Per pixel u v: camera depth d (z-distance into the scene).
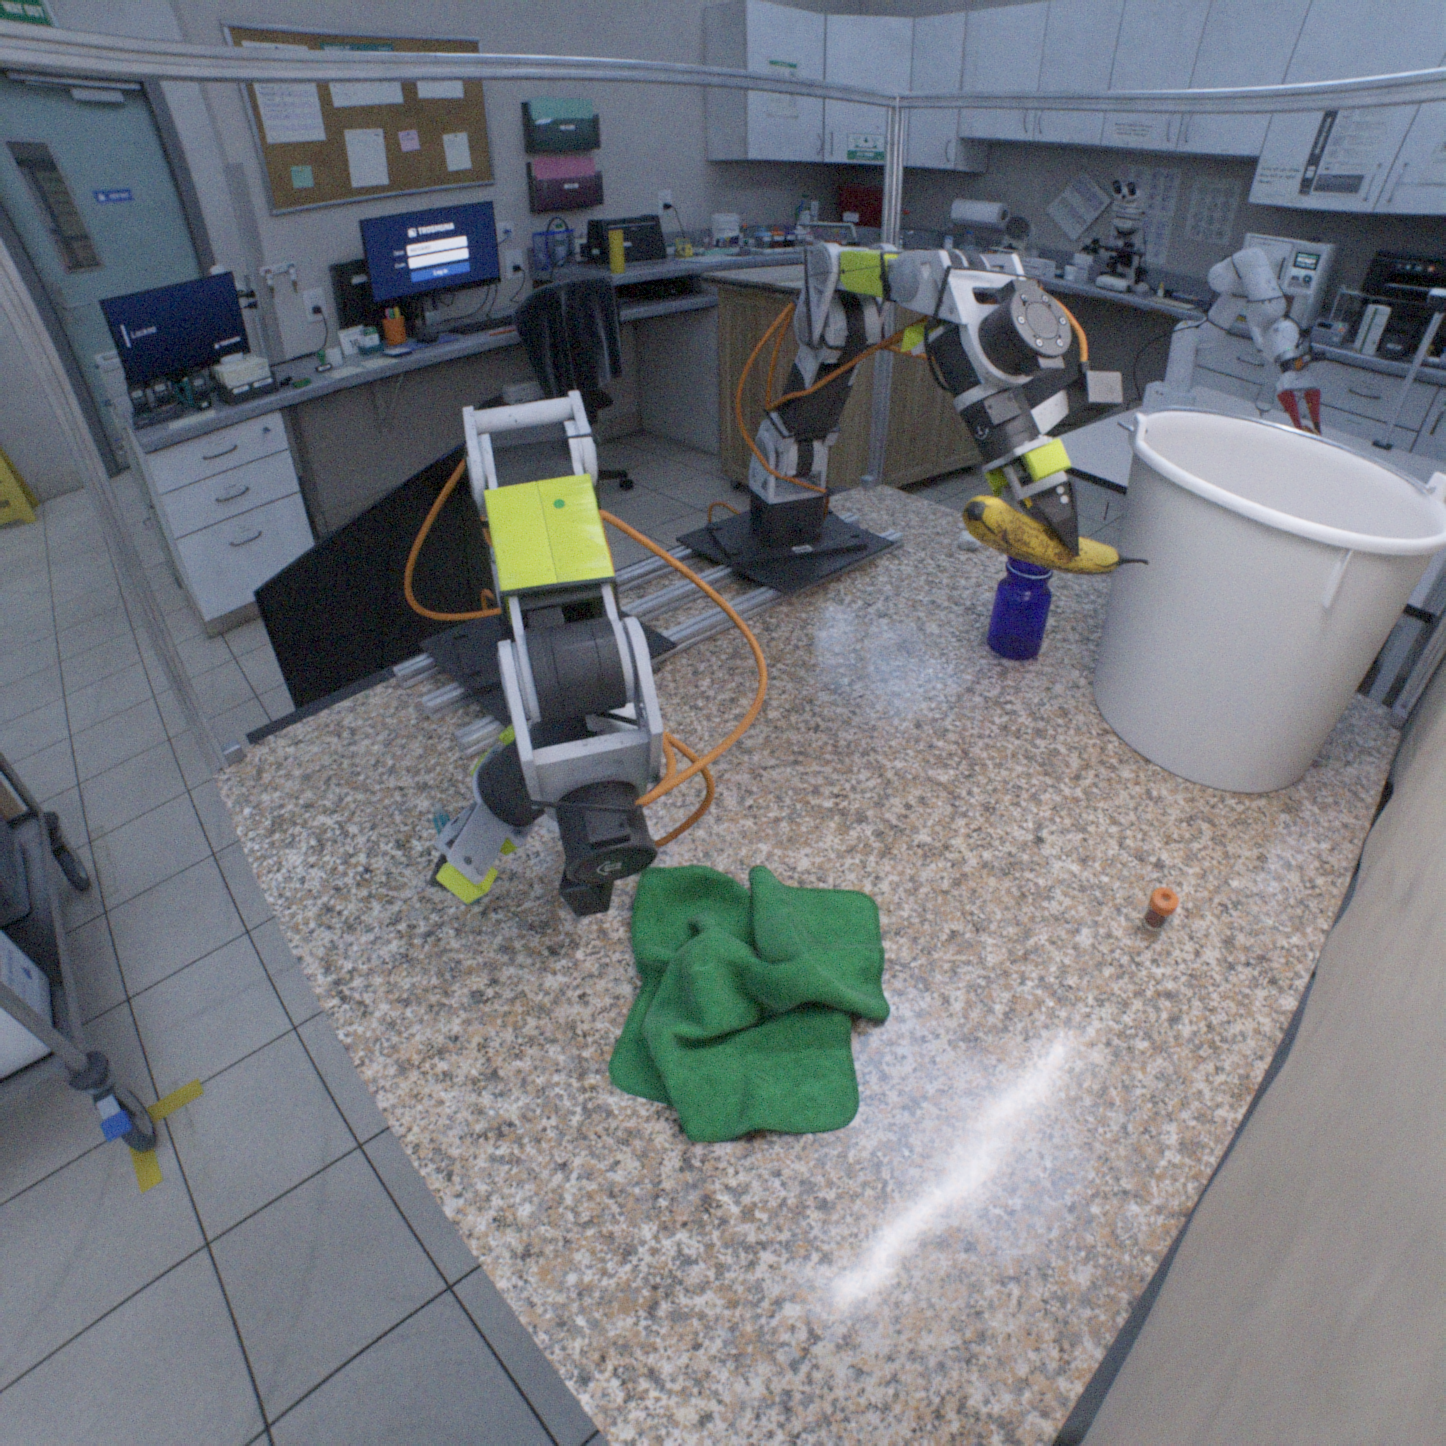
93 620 2.644
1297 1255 0.243
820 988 0.488
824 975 0.494
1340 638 0.554
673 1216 0.415
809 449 0.924
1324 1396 0.172
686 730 0.771
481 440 0.474
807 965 0.490
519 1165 0.438
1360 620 0.542
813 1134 0.456
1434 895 0.328
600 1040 0.511
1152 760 0.719
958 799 0.690
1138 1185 0.411
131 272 3.762
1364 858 0.598
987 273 0.555
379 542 1.814
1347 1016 0.357
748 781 0.713
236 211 2.311
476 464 0.469
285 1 2.054
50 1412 0.848
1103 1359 0.791
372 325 2.735
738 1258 0.395
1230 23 2.304
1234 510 0.537
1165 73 2.507
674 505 3.201
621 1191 0.427
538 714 0.440
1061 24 2.673
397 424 3.104
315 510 3.024
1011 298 0.508
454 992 0.538
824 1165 0.439
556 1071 0.491
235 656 2.385
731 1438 0.318
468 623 0.885
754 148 3.254
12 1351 0.896
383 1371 0.897
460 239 2.686
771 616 0.936
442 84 2.473
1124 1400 0.299
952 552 1.073
